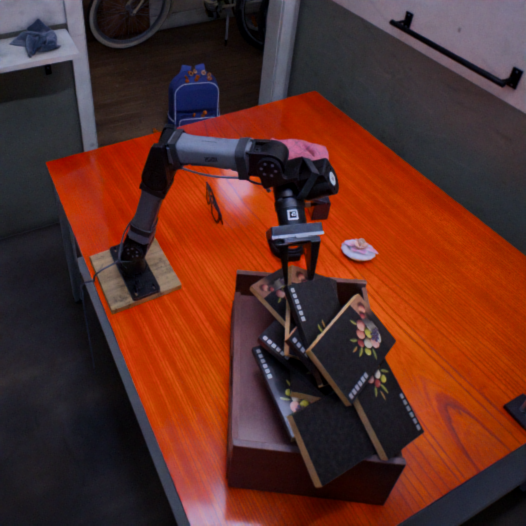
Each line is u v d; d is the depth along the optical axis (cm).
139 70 376.7
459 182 180.0
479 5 157.9
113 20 411.1
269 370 102.1
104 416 182.1
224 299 134.7
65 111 224.0
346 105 227.4
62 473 167.8
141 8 416.1
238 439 91.4
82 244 149.6
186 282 139.0
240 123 197.5
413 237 151.5
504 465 148.4
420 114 189.4
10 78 206.1
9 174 230.1
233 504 98.2
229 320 129.7
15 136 221.0
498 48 155.4
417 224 155.7
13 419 181.3
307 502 98.5
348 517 96.6
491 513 158.9
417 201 163.5
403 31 178.6
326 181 99.7
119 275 138.6
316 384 96.6
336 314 100.1
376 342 96.5
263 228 154.5
